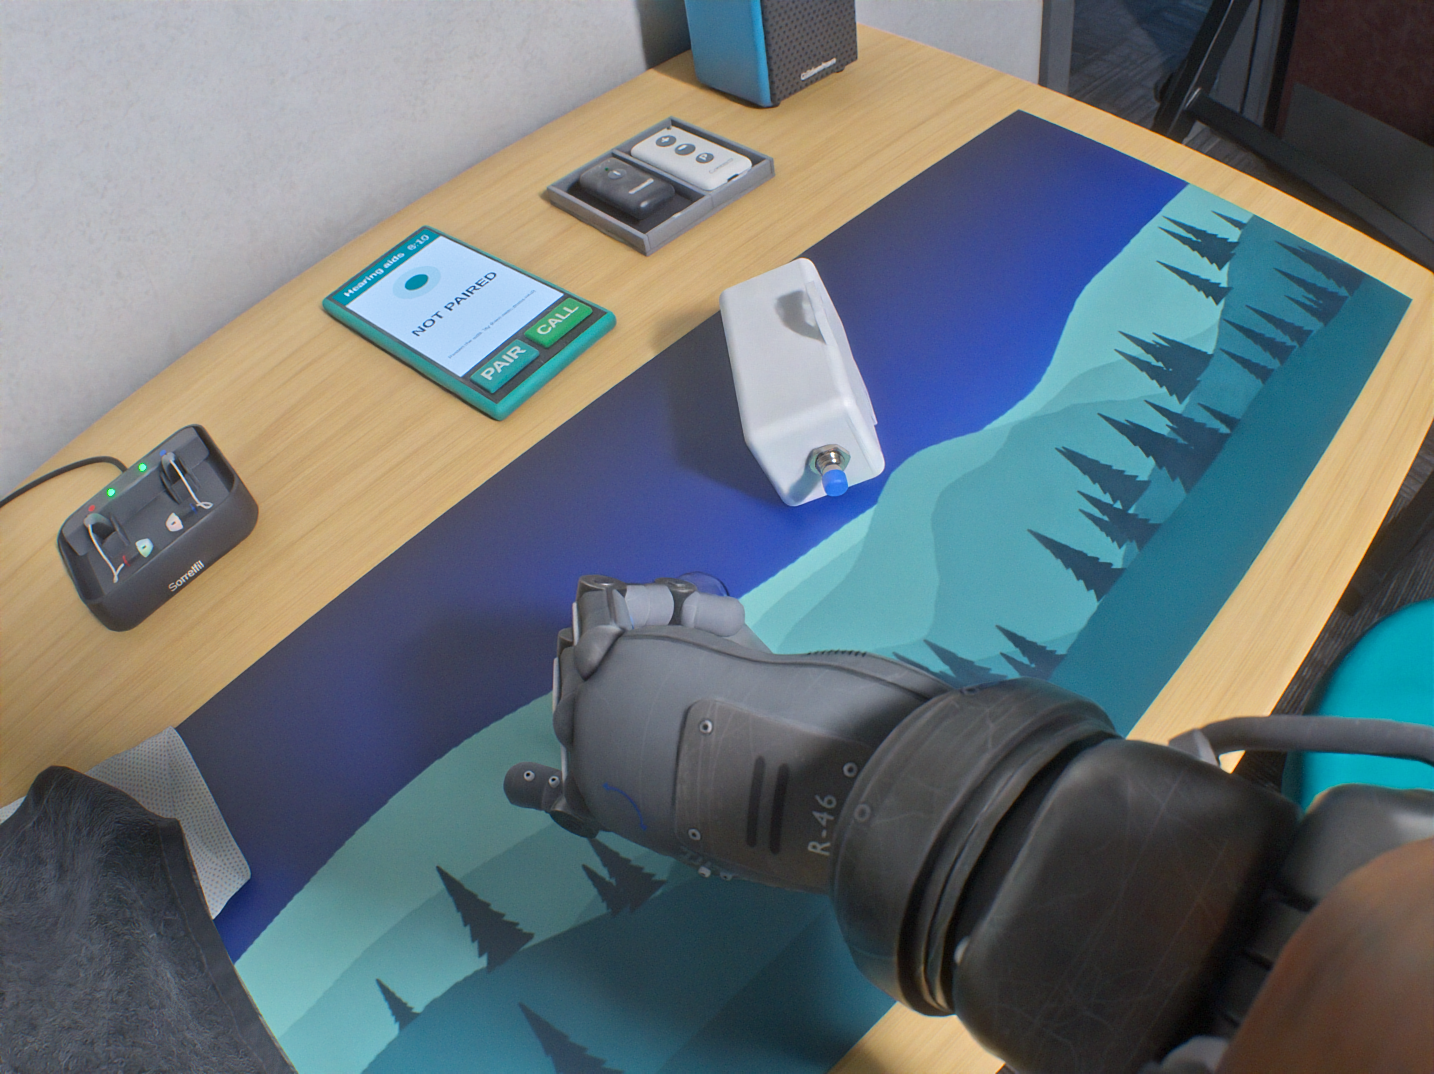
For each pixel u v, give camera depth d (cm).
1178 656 33.0
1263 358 41.5
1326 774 53.0
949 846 15.3
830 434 35.8
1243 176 50.9
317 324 50.4
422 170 57.0
